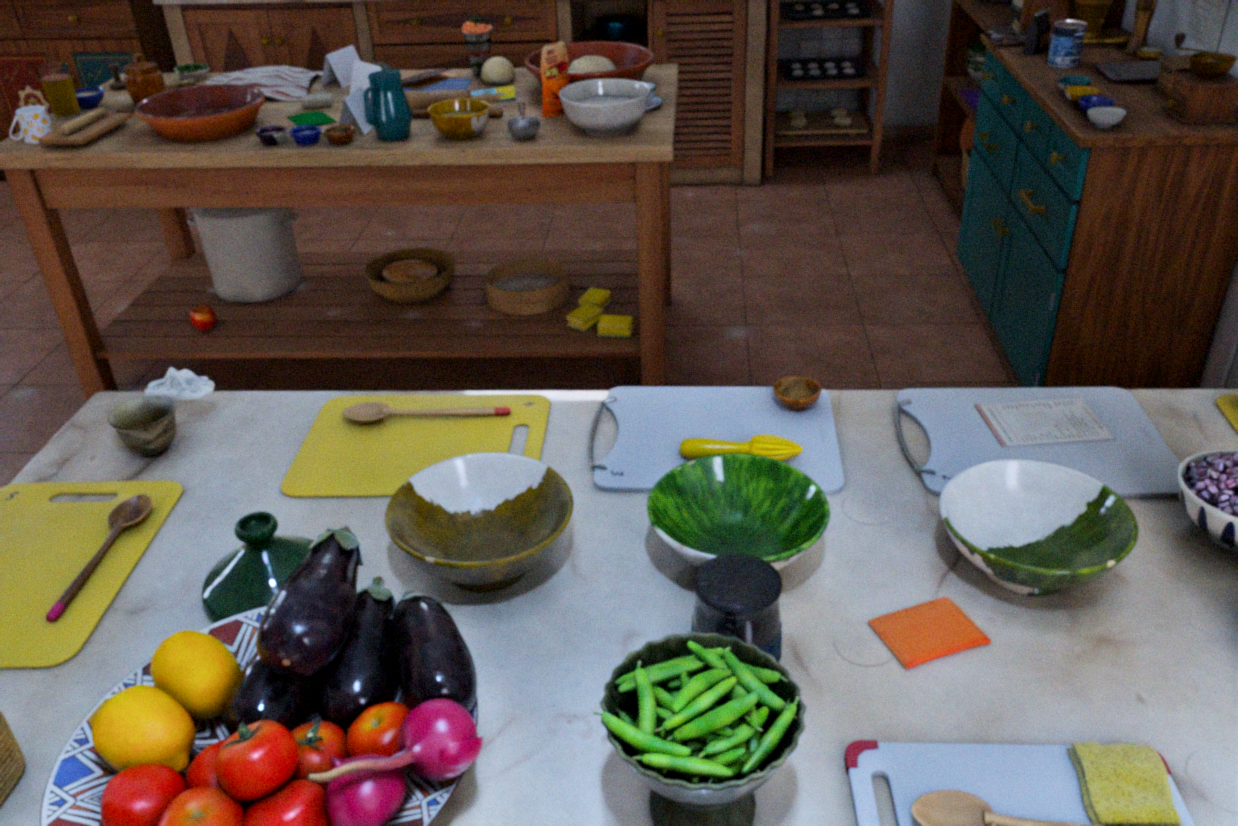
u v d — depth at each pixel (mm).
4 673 1129
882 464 1387
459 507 1275
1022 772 961
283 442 1486
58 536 1317
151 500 1345
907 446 1420
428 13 4669
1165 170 2707
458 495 1279
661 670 905
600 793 969
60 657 1139
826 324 3777
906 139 5421
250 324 3491
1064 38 3154
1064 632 1120
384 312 3531
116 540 1306
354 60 3362
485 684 1086
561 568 1235
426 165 2982
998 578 1136
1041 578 1092
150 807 889
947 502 1199
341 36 4743
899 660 1091
